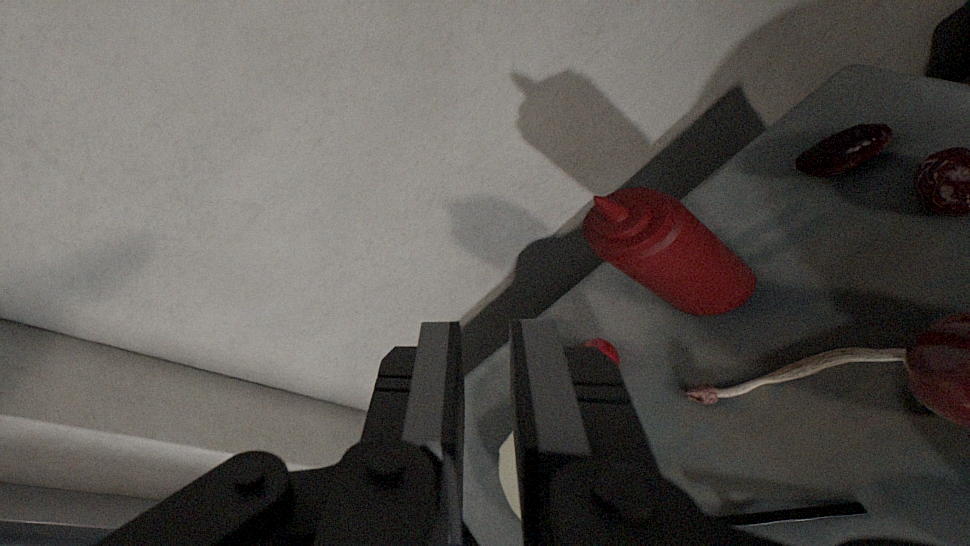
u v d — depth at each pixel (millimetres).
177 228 458
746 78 455
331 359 635
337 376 663
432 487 58
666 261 330
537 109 439
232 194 443
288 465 548
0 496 459
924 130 329
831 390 334
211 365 601
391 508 57
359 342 621
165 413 507
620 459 59
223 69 369
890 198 334
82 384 479
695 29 413
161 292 508
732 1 402
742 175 404
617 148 484
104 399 479
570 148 474
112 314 517
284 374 639
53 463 464
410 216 497
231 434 535
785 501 338
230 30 352
